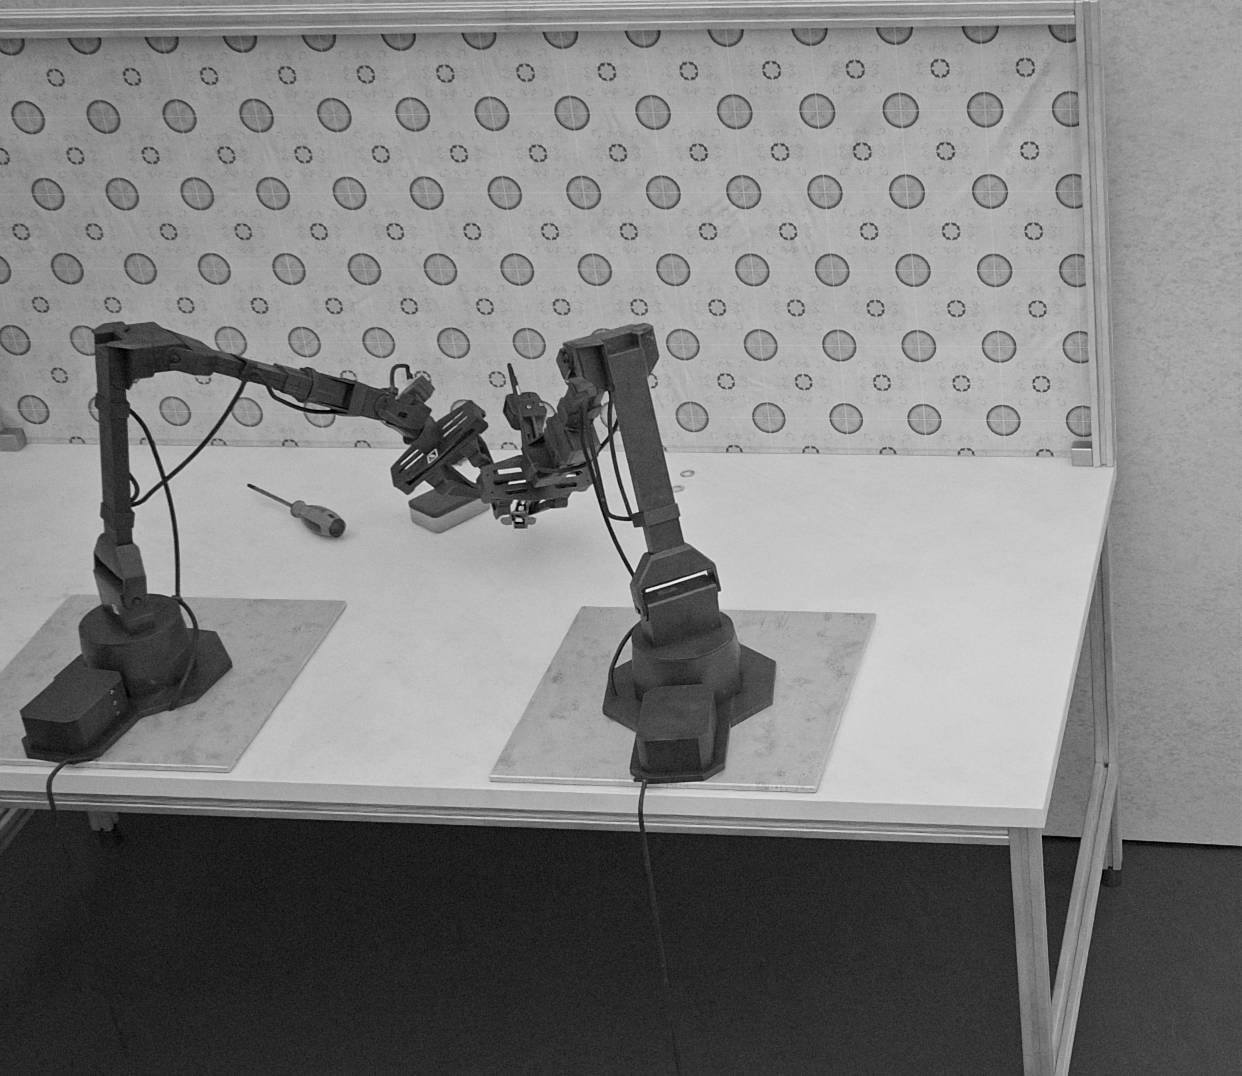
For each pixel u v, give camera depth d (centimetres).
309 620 323.4
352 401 315.2
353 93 339.8
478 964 377.1
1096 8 316.1
